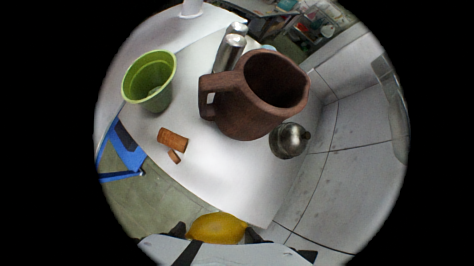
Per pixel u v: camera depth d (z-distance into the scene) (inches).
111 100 7.25
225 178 10.80
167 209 29.04
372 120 9.14
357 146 9.84
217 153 10.94
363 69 10.11
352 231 4.87
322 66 14.46
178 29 12.00
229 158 11.27
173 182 32.06
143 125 8.52
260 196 11.72
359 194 6.71
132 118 8.01
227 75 5.10
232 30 8.15
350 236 4.66
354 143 10.40
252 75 8.79
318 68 15.15
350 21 32.99
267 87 9.69
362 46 7.61
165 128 8.76
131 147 19.49
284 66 7.01
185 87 10.67
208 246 2.15
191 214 31.94
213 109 8.11
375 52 6.57
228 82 5.06
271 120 6.29
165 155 9.08
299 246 7.64
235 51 8.12
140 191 26.17
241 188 11.17
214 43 12.72
